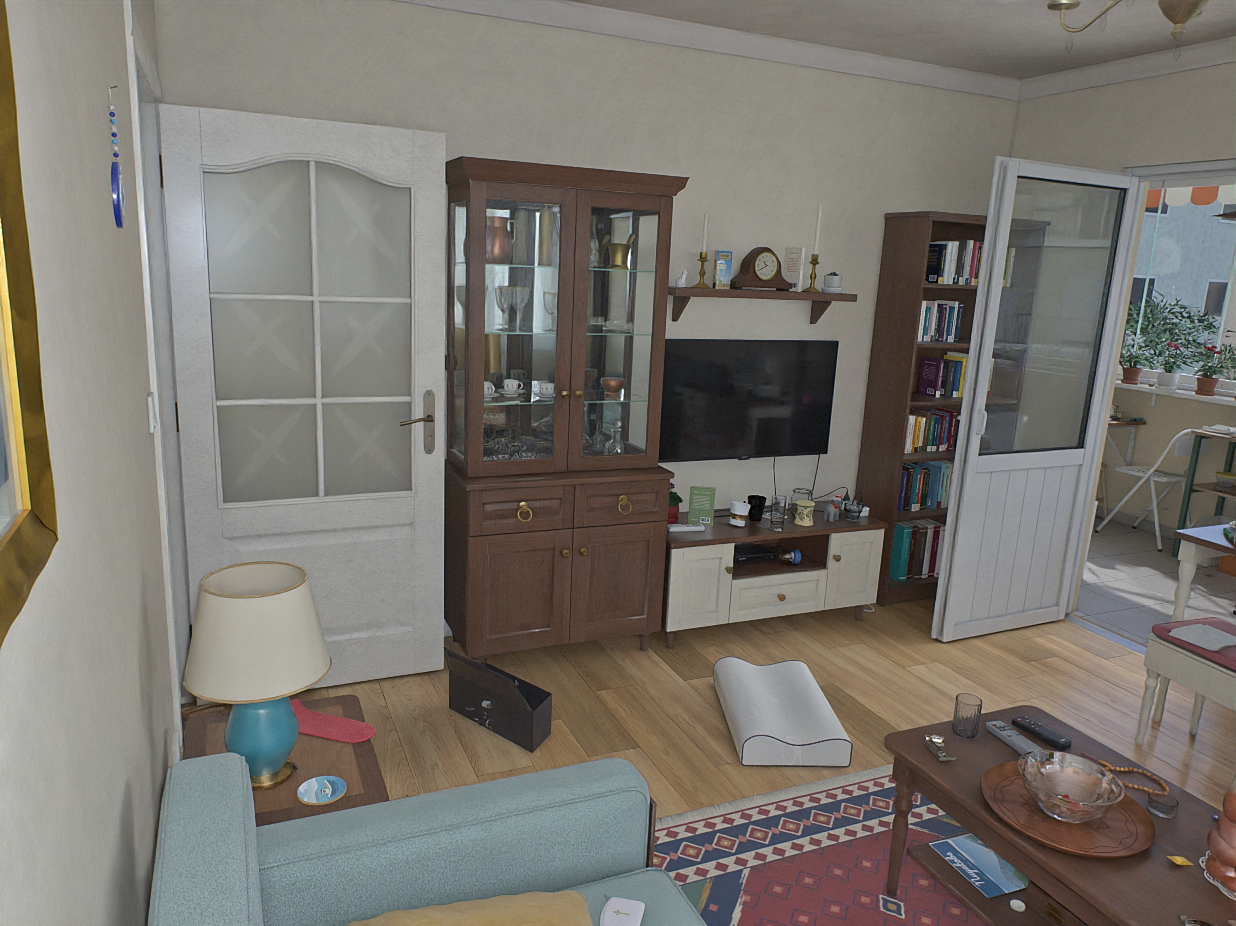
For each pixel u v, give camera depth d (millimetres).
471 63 3383
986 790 2066
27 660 732
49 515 723
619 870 1772
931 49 3866
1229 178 5513
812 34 3715
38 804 745
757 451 4199
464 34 3350
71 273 1046
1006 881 2213
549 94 3527
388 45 3253
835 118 4074
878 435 4410
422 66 3316
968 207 4498
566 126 3583
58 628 865
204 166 2799
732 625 4125
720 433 4094
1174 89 3744
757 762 2962
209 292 2889
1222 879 1790
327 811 1701
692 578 3758
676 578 3724
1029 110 4413
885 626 4199
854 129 4127
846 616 4298
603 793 1740
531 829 1672
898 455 4284
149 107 2747
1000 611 4170
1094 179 3787
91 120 1285
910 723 3298
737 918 2256
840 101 4065
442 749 2975
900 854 2331
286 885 1497
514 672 3553
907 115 4228
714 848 2523
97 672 1085
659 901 1670
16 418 679
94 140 1306
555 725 3164
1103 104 4045
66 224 1028
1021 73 4231
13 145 662
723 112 3844
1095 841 1899
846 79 4052
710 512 3935
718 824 2633
